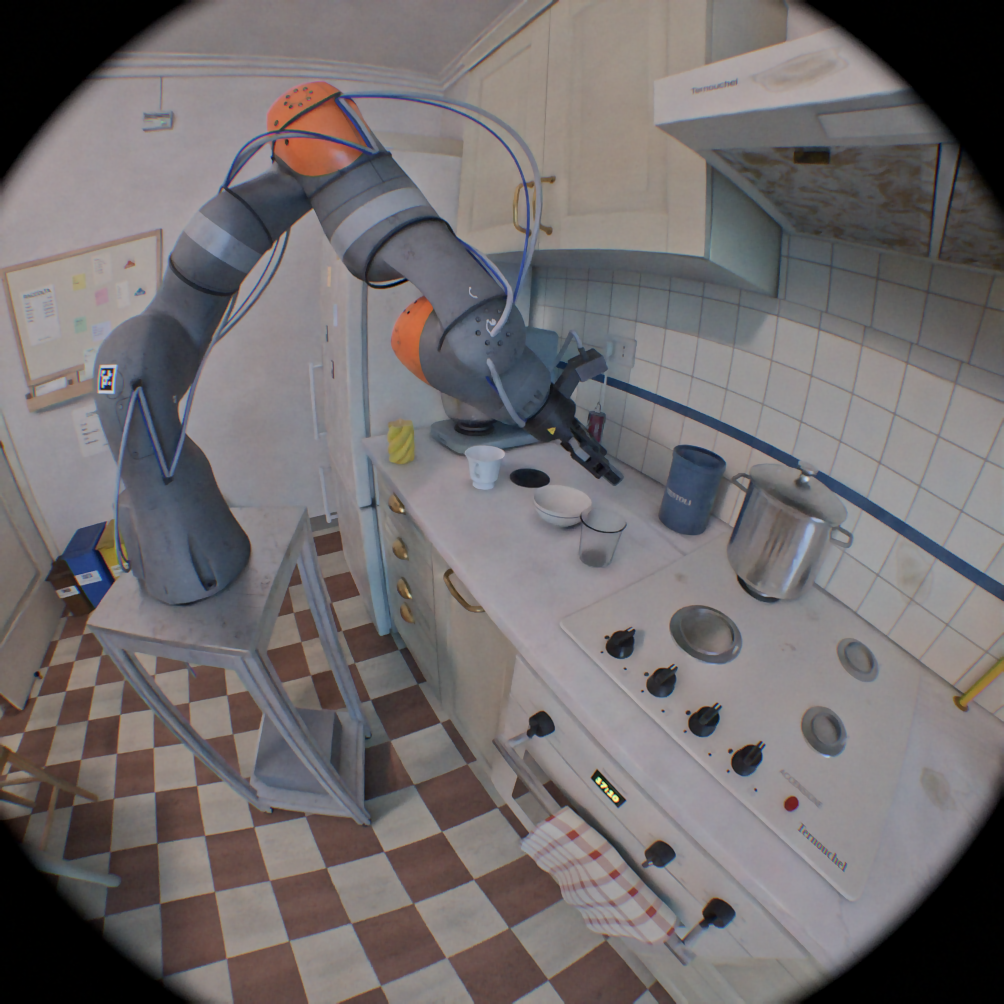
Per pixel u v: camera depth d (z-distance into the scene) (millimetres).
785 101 158
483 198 851
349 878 723
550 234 698
